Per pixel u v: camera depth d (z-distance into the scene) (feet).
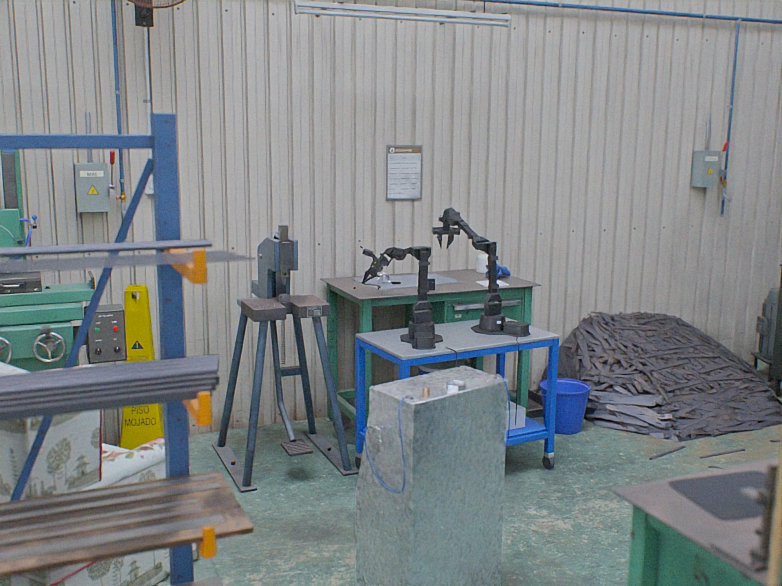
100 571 9.821
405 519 9.498
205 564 11.168
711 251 20.039
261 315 13.318
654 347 17.718
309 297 14.249
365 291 14.981
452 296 15.221
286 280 14.162
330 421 16.590
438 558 9.795
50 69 13.770
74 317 12.337
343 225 16.263
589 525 12.371
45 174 14.021
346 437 15.573
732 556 5.772
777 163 20.367
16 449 8.853
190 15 14.472
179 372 7.762
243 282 15.683
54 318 12.230
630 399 16.408
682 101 18.977
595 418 16.641
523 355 16.042
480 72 16.830
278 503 12.984
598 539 11.954
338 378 16.796
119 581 10.093
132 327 13.947
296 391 16.493
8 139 7.427
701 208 19.682
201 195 15.152
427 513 9.565
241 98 15.063
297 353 16.359
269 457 14.770
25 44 13.561
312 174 15.891
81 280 14.597
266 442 15.463
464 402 9.661
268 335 16.060
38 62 13.682
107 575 9.919
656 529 6.798
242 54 14.990
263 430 16.066
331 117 15.843
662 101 18.699
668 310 19.876
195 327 15.477
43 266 6.720
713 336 20.553
